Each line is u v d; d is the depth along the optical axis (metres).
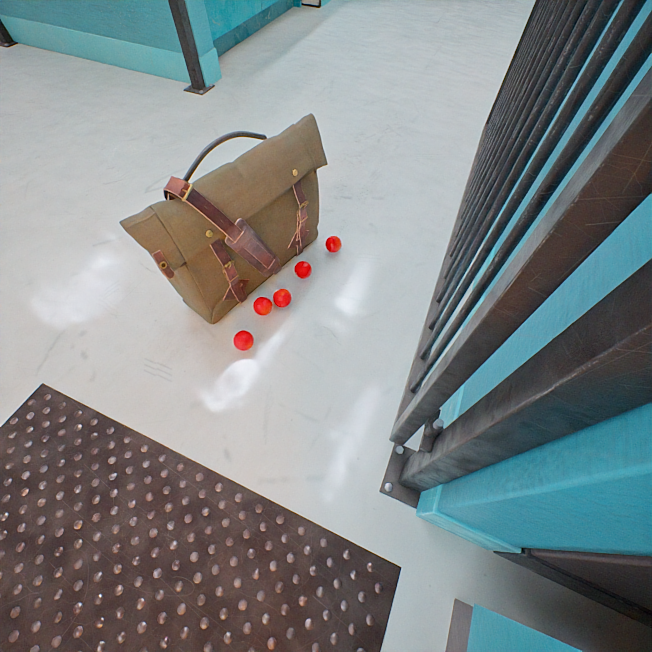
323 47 1.564
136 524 0.530
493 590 0.494
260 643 0.457
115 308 0.755
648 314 0.141
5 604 0.476
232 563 0.504
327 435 0.611
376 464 0.585
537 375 0.218
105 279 0.800
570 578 0.429
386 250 0.864
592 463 0.206
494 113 0.974
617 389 0.174
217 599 0.482
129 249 0.853
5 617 0.468
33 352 0.693
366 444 0.603
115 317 0.742
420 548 0.520
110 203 0.948
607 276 0.265
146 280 0.800
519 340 0.396
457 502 0.398
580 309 0.287
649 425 0.176
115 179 1.007
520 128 0.450
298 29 1.681
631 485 0.186
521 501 0.285
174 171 1.033
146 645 0.455
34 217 0.913
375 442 0.605
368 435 0.612
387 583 0.494
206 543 0.518
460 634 0.434
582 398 0.191
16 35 1.510
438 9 1.872
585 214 0.158
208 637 0.460
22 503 0.543
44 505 0.542
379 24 1.734
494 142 0.664
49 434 0.602
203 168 1.043
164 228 0.522
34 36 1.474
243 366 0.682
